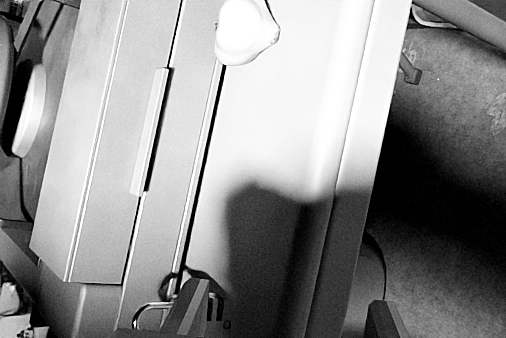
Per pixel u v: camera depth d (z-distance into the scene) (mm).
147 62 348
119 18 335
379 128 337
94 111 341
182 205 374
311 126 316
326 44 318
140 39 343
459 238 1038
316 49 324
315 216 311
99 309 353
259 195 344
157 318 374
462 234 1035
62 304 368
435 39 1159
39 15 541
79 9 441
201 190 399
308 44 331
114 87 338
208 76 374
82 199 334
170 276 377
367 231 1216
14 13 662
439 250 1067
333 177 314
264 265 329
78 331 347
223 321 340
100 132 336
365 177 335
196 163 377
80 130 355
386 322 184
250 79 373
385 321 185
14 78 498
